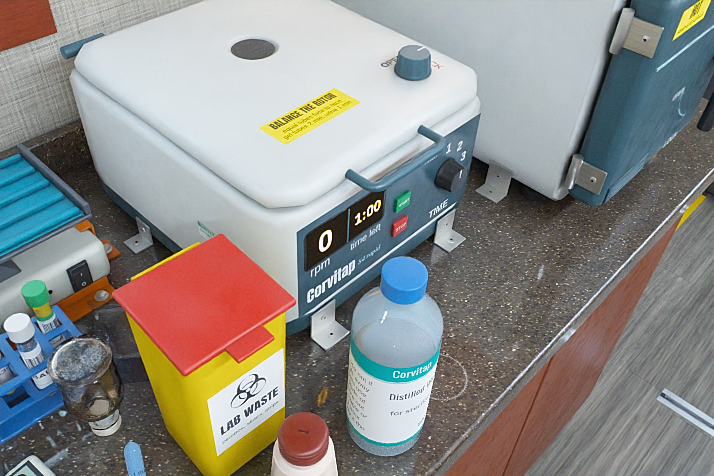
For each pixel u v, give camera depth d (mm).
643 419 1675
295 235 583
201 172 607
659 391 1737
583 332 1028
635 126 722
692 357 1821
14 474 553
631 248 812
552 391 1104
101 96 688
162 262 513
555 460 1585
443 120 681
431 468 597
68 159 860
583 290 759
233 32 739
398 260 492
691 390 1744
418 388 533
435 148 615
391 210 681
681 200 883
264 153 583
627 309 1276
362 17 781
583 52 699
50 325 609
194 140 598
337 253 644
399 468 595
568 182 784
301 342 690
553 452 1599
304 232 582
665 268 2064
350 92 660
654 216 857
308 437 492
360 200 625
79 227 712
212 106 632
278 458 508
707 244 2150
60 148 843
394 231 703
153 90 648
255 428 562
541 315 730
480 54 793
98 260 708
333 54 713
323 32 747
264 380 524
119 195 782
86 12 798
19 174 704
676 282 2023
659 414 1687
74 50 719
